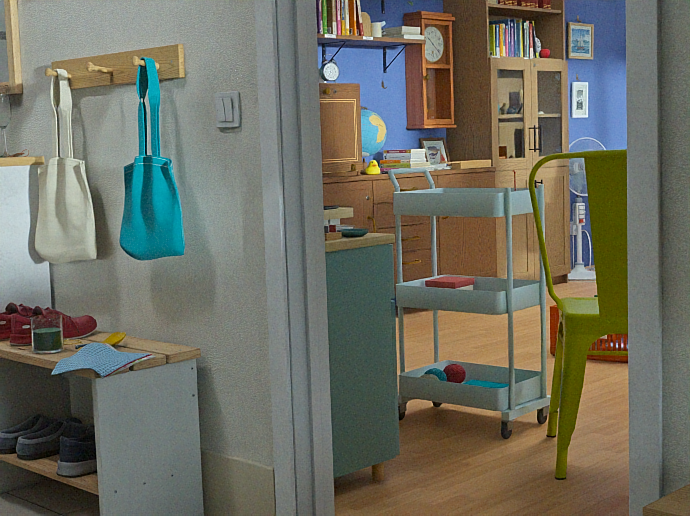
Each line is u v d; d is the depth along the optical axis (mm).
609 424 3693
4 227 3249
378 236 3081
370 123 5832
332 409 2994
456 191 3926
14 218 3271
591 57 7757
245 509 2813
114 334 2954
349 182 5615
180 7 2813
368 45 6179
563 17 6971
